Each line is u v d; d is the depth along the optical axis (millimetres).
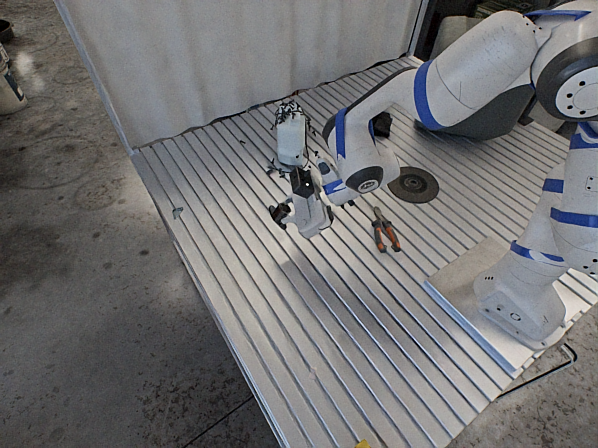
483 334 857
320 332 871
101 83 1077
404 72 614
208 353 1561
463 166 1277
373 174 723
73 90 2919
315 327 879
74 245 1925
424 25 2657
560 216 629
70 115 2695
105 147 2460
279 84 1494
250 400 1443
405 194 1172
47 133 2548
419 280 970
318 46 1479
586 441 1375
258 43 1328
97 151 2431
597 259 585
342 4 1406
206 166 1259
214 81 1329
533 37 471
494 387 797
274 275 974
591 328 1666
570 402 1461
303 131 1218
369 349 846
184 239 1049
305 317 896
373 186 768
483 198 1177
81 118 2673
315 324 884
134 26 1049
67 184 2222
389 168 776
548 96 450
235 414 1410
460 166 1277
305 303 934
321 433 734
